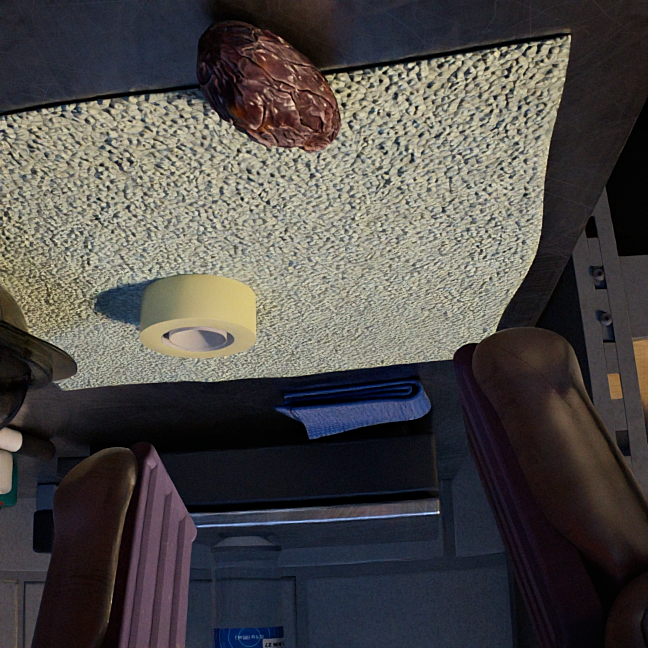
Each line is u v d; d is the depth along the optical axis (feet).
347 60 0.653
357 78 0.670
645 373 1.956
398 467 1.958
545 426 0.232
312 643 3.026
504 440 0.237
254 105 0.584
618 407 1.635
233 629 1.968
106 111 0.696
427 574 3.058
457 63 0.652
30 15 0.573
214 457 2.047
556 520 0.206
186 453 2.065
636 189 3.453
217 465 2.039
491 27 0.614
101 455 0.285
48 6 0.565
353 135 0.758
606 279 1.725
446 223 0.949
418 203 0.898
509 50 0.635
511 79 0.673
